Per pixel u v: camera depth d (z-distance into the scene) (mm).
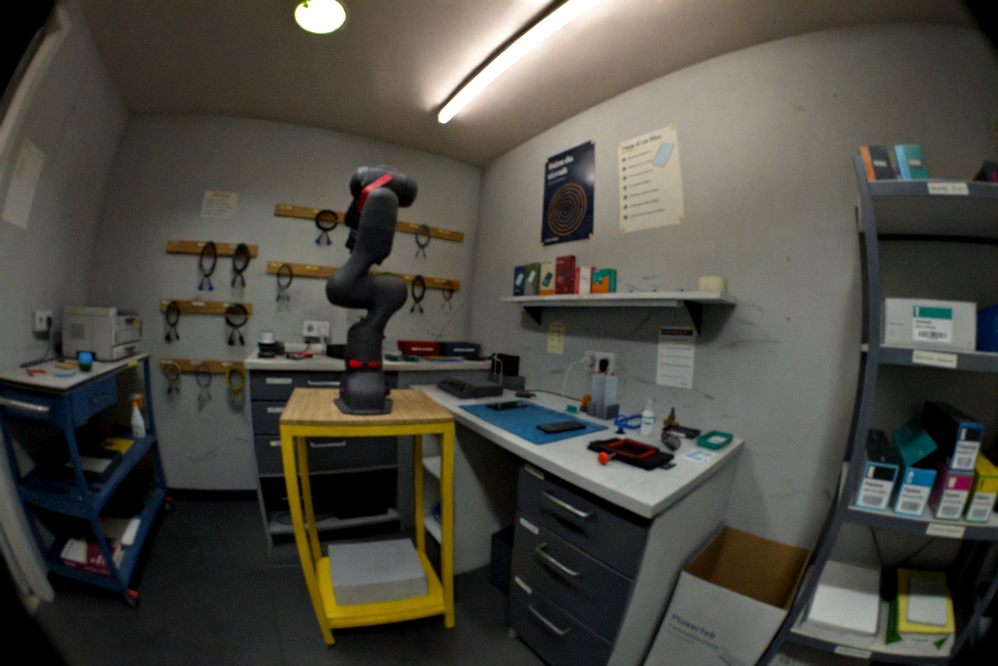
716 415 1001
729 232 979
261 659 553
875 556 451
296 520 721
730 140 941
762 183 867
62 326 553
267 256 1557
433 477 1628
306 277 1701
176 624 477
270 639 657
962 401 317
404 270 2049
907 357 340
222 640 542
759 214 887
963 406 312
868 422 399
